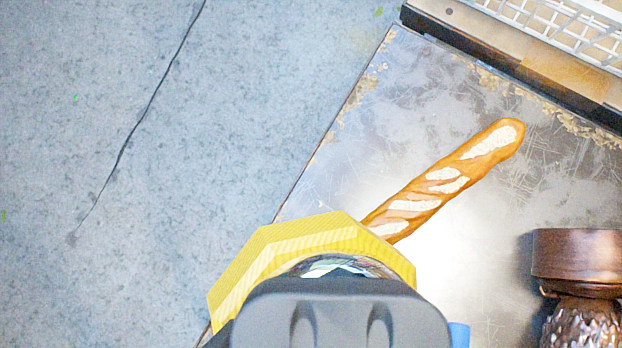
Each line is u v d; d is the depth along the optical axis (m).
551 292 0.492
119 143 1.538
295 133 1.503
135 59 1.577
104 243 1.494
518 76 0.592
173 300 1.453
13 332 1.472
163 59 1.570
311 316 0.115
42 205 1.526
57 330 1.464
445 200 0.527
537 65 0.564
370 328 0.116
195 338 1.432
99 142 1.543
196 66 1.559
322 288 0.121
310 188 0.562
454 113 0.563
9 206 1.533
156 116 1.543
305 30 1.551
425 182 0.528
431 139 0.560
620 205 0.535
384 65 0.577
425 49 0.576
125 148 1.534
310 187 0.562
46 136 1.559
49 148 1.552
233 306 0.267
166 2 1.599
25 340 1.466
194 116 1.534
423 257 0.541
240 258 0.282
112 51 1.587
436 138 0.560
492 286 0.532
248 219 1.474
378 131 0.566
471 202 0.547
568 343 0.445
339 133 0.569
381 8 1.543
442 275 0.537
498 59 0.584
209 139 1.520
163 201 1.500
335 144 0.567
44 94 1.581
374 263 0.266
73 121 1.560
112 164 1.530
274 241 0.268
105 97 1.565
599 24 0.563
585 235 0.442
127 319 1.455
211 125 1.526
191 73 1.556
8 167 1.552
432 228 0.545
